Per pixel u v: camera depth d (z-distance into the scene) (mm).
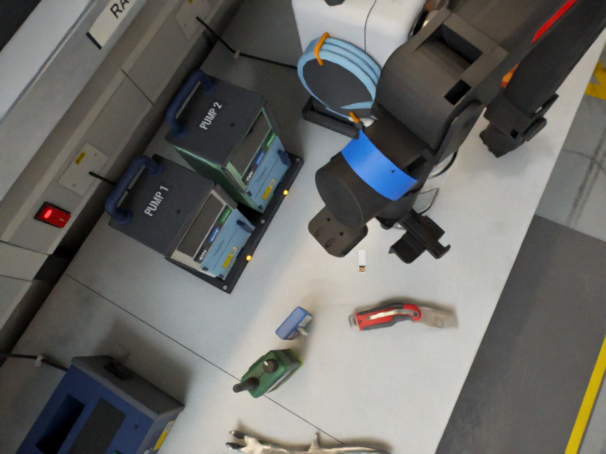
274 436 579
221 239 571
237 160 513
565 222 1486
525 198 630
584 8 382
